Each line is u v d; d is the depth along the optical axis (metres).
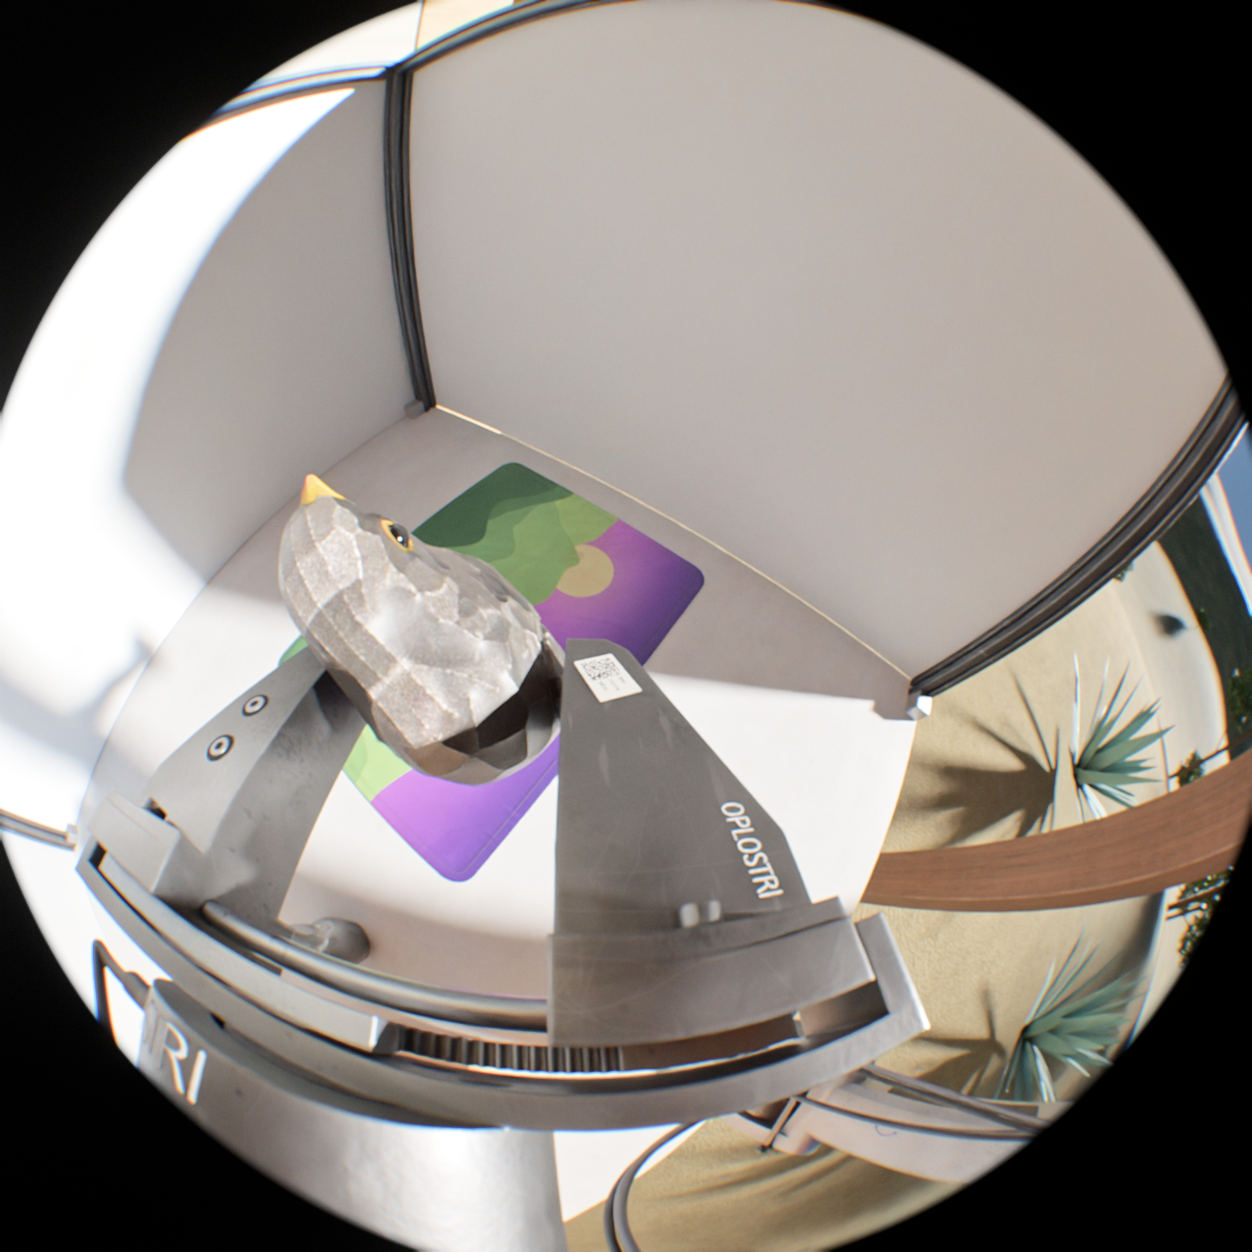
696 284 0.266
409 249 0.334
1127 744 0.718
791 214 0.167
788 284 0.224
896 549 0.352
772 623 0.470
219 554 0.385
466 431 0.589
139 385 0.124
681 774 0.060
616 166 0.183
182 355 0.164
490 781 0.090
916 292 0.163
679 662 0.428
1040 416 0.155
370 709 0.067
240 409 0.302
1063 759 1.331
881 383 0.244
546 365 0.436
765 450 0.372
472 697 0.072
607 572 0.473
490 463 0.551
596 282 0.309
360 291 0.345
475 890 0.287
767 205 0.170
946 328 0.169
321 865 0.262
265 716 0.059
